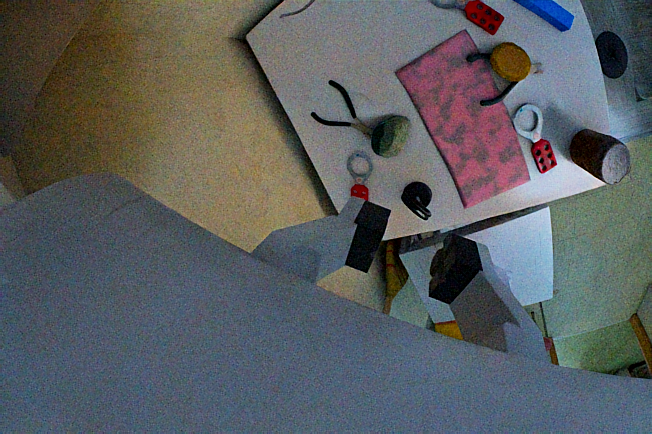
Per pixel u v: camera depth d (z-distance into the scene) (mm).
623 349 902
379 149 363
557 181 272
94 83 174
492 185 332
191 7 246
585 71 168
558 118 229
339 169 450
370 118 373
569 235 954
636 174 556
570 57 173
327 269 66
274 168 434
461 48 251
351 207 68
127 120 214
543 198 297
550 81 210
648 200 536
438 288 62
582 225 882
